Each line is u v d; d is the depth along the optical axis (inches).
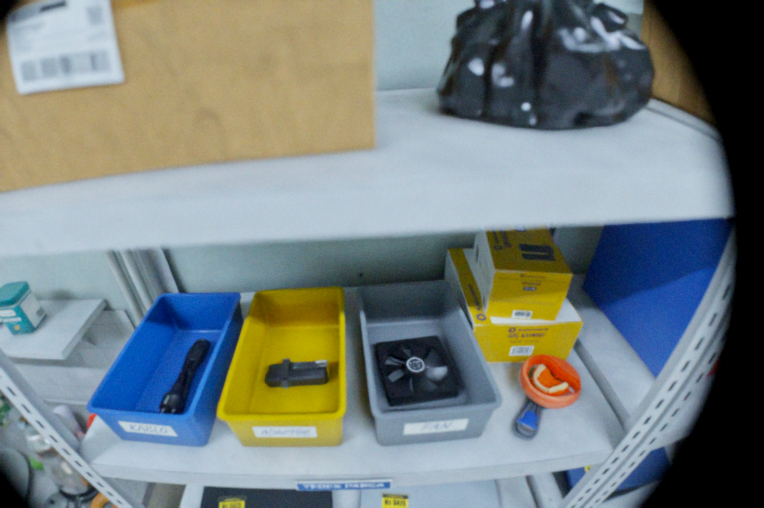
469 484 31.54
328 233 10.43
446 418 18.24
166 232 10.49
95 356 40.32
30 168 11.72
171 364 26.42
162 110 11.02
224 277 33.81
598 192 9.55
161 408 22.07
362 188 9.65
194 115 11.17
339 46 10.27
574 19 10.21
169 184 10.79
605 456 18.33
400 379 23.53
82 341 37.49
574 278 31.53
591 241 31.00
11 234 10.61
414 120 15.55
